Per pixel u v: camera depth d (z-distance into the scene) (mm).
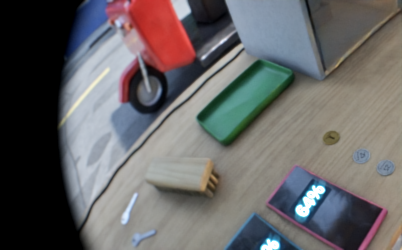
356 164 405
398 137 431
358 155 413
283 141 444
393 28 634
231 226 348
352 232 329
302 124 465
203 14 2041
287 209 354
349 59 570
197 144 456
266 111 494
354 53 582
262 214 360
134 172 420
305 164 412
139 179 408
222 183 397
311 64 513
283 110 491
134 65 1604
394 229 337
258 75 564
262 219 347
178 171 365
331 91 511
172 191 385
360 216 343
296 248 318
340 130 449
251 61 609
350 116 467
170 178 356
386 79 519
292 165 412
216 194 384
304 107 491
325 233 330
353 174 395
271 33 515
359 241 321
